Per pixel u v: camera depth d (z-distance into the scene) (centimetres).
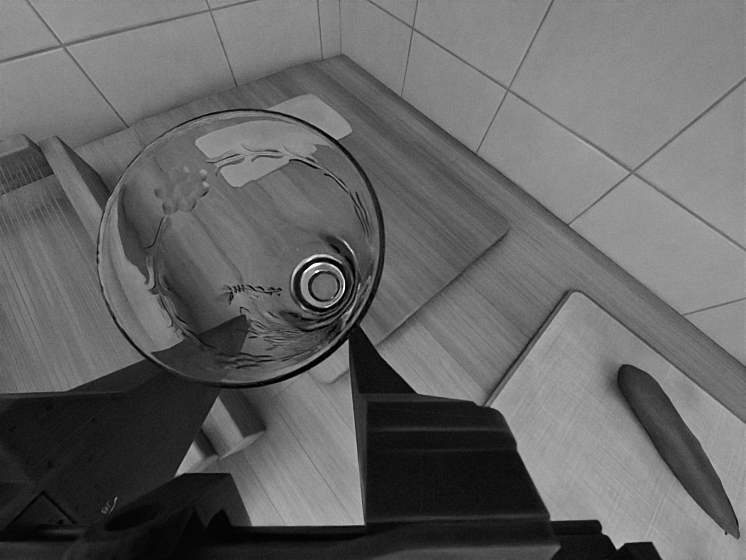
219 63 44.3
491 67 36.8
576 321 33.3
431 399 5.5
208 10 38.7
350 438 26.0
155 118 39.6
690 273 33.0
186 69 42.0
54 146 30.1
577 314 33.7
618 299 35.7
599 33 27.2
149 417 7.6
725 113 24.0
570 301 34.4
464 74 40.1
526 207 41.3
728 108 23.7
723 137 24.9
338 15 51.2
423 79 45.8
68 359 25.7
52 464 5.4
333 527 5.3
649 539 24.3
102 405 6.3
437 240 34.8
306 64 49.1
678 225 31.3
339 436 26.0
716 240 29.5
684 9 22.5
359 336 10.4
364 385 7.4
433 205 37.3
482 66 37.6
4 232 30.6
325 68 52.2
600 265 37.9
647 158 30.0
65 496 5.6
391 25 44.4
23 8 28.5
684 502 25.8
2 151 27.2
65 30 31.5
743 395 31.5
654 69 25.8
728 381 32.1
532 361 30.6
